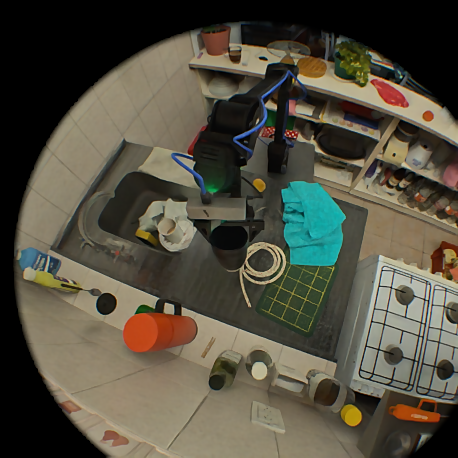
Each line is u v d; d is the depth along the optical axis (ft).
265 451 0.980
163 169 2.991
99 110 2.480
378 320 2.516
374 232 5.838
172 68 3.394
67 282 2.185
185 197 3.264
